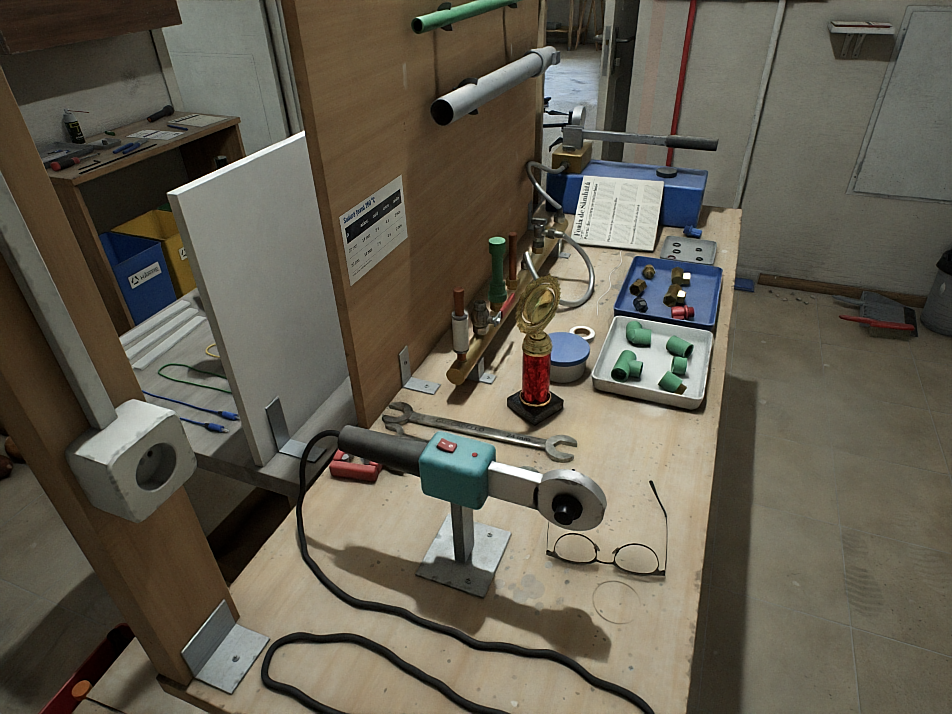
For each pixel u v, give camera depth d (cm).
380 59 79.2
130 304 242.7
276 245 85.7
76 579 168.0
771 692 139.0
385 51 80.0
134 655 99.3
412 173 93.4
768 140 259.8
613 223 148.8
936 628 150.4
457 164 108.5
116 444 45.8
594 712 61.0
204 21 357.1
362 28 74.3
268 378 89.8
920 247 260.5
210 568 63.9
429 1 88.2
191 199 70.3
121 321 241.5
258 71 363.1
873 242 266.2
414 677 64.3
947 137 235.4
